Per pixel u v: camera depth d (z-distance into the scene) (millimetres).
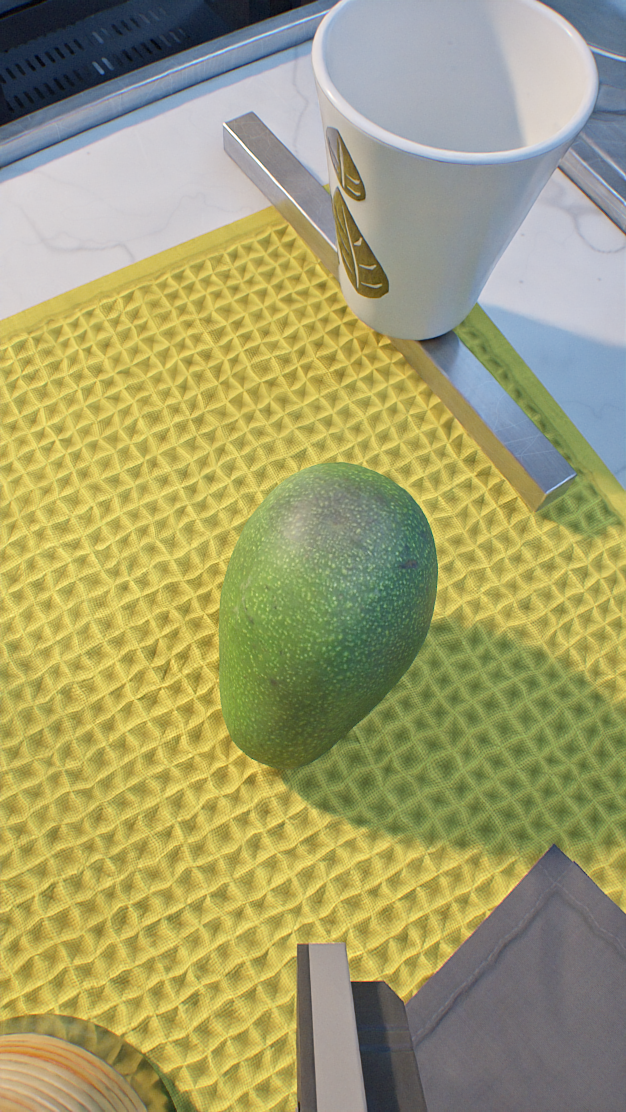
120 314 369
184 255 381
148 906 281
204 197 399
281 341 365
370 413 354
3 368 357
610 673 316
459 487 342
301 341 366
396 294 314
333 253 367
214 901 283
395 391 358
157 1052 265
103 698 307
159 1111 242
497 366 364
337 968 114
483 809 296
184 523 333
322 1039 99
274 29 429
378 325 338
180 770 298
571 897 284
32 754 298
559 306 381
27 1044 228
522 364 365
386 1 272
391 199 265
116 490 337
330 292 375
